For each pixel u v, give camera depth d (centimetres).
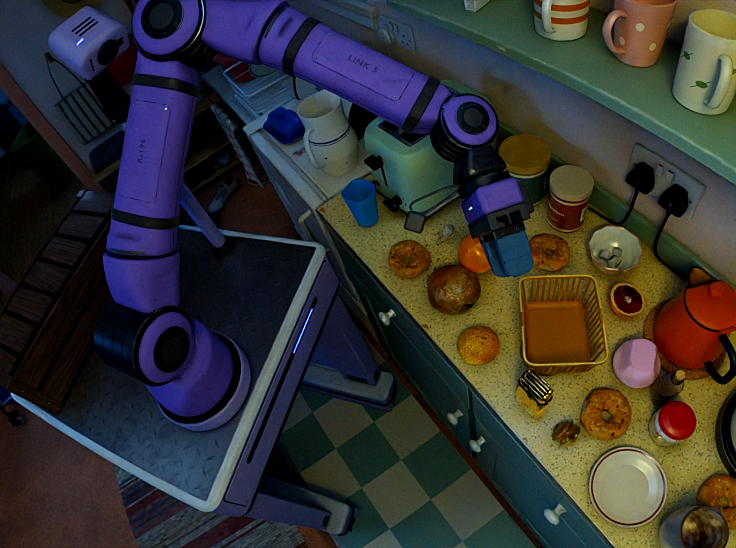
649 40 47.8
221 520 156.5
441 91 53.3
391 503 148.2
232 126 160.1
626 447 63.2
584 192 80.1
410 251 94.0
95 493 173.0
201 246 103.6
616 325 76.3
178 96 55.0
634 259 79.4
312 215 119.3
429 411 164.5
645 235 82.0
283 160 126.5
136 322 60.1
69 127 220.1
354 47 52.8
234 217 249.0
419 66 122.2
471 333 79.1
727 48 37.1
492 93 102.0
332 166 112.3
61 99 212.9
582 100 78.5
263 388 79.8
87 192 104.6
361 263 100.4
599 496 60.8
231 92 167.7
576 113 82.1
